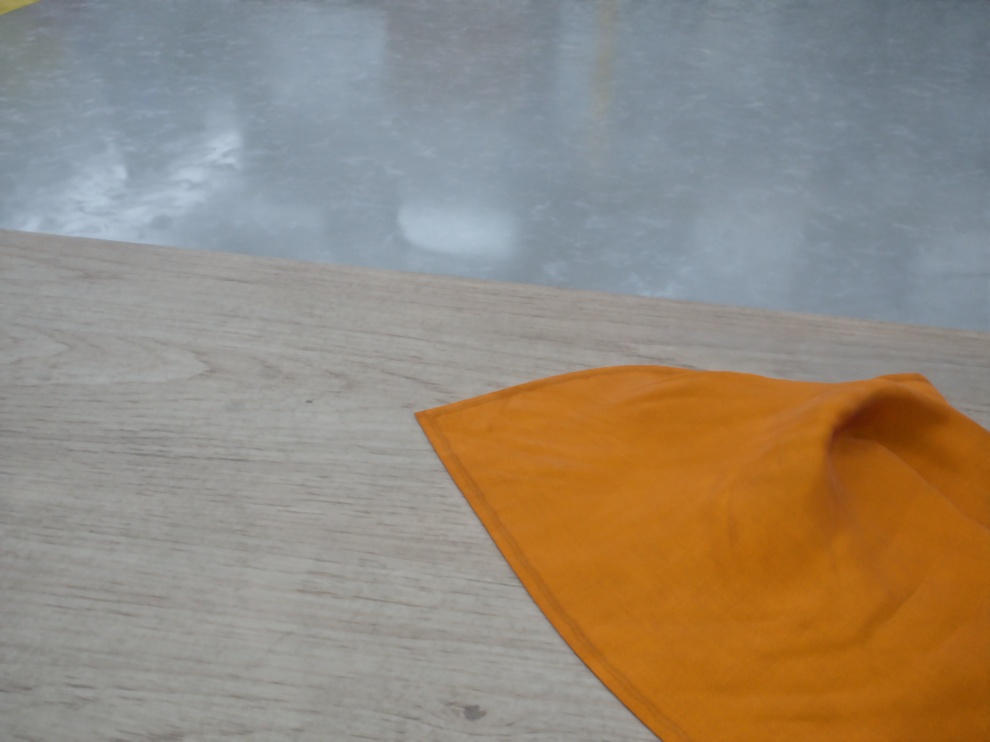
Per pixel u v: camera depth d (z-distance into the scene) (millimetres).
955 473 415
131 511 418
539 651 357
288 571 389
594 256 984
